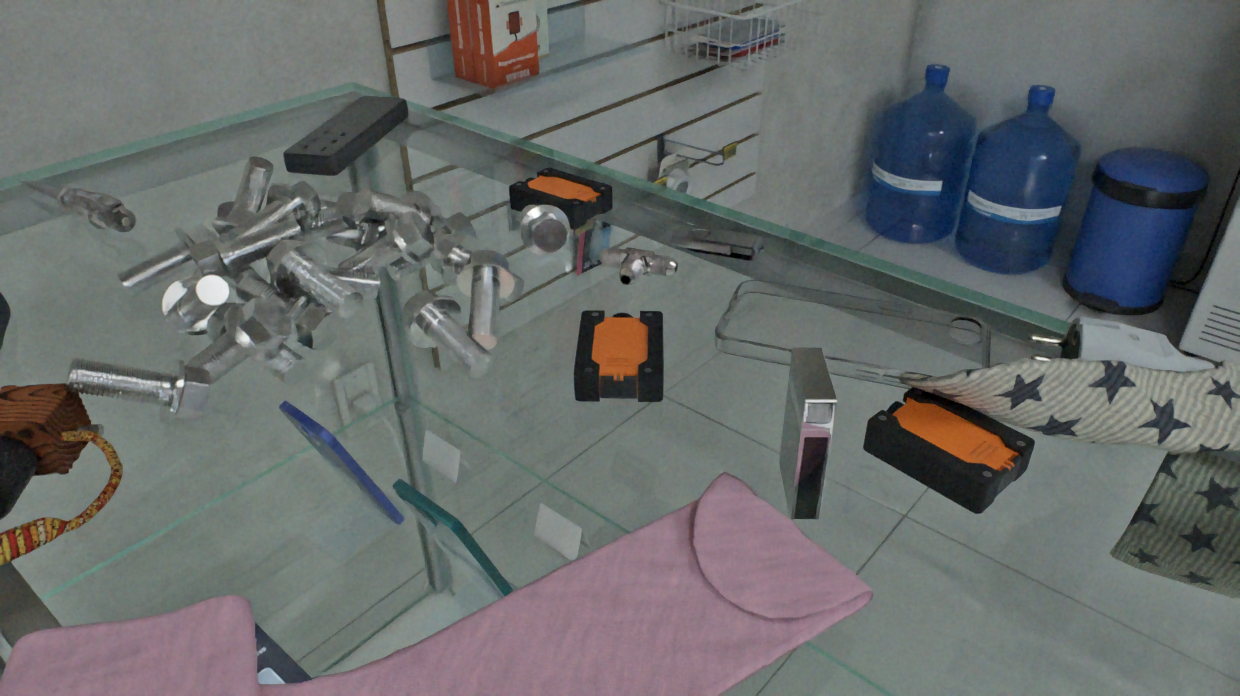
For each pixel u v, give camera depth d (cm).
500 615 32.7
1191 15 218.6
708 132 196.4
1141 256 222.2
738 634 32.0
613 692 30.0
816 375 34.9
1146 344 42.4
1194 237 239.6
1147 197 213.6
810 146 239.8
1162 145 235.1
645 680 30.4
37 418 37.8
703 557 34.5
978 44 254.4
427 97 134.6
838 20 226.8
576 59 156.3
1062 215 259.9
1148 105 233.1
